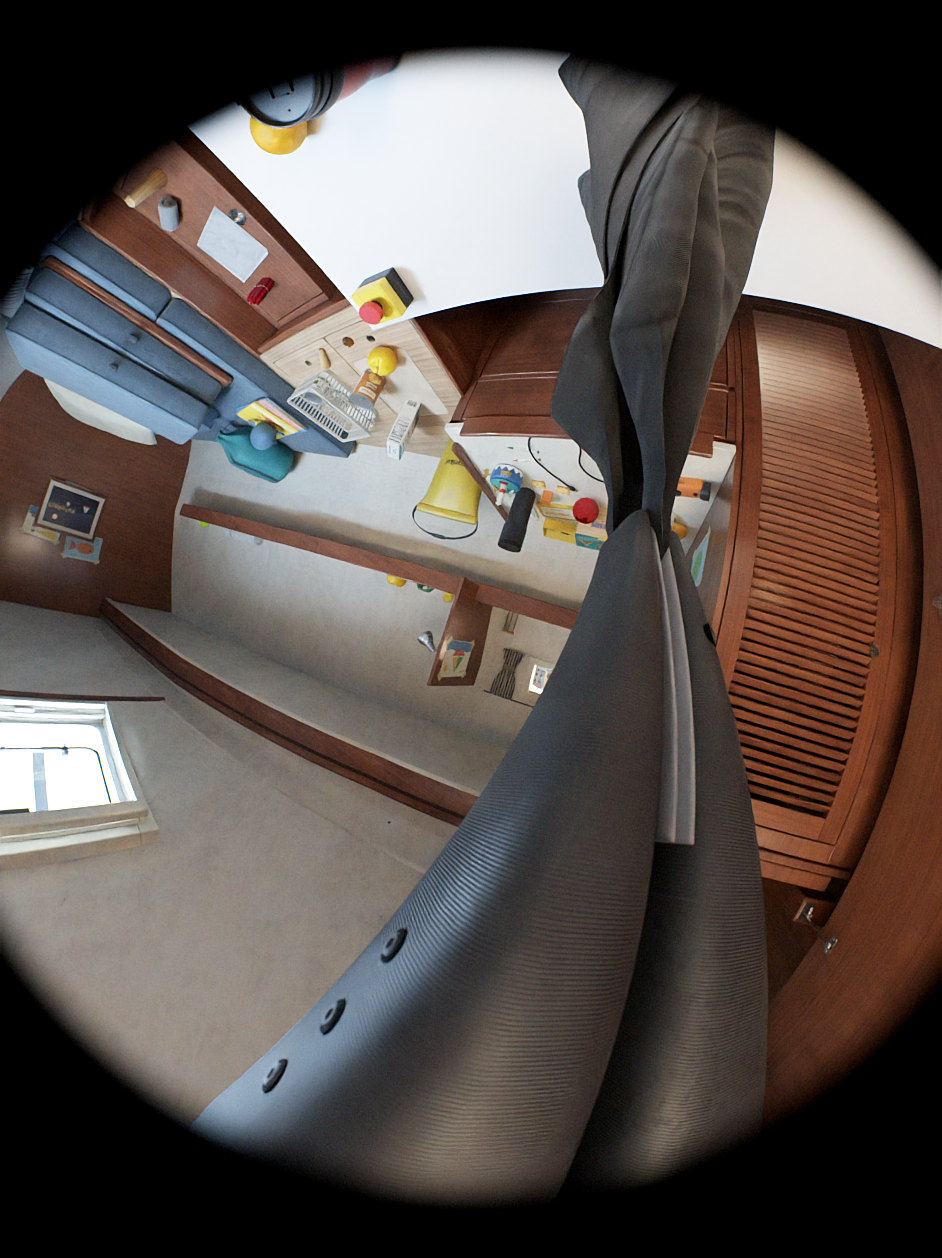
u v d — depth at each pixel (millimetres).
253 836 654
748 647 499
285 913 492
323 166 172
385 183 203
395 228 271
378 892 657
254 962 357
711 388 571
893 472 378
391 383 903
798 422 480
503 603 1253
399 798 947
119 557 1312
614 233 59
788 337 490
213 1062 166
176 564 1622
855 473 420
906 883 188
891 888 208
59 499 915
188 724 930
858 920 233
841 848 348
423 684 1567
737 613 509
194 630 1558
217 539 1559
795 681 448
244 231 419
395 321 457
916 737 272
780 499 492
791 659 460
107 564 1255
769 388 515
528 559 1403
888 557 383
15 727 411
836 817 367
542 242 265
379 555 1310
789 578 473
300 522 1516
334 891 608
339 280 369
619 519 63
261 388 887
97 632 1120
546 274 312
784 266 170
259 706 1027
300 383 966
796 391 482
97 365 443
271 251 498
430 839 900
